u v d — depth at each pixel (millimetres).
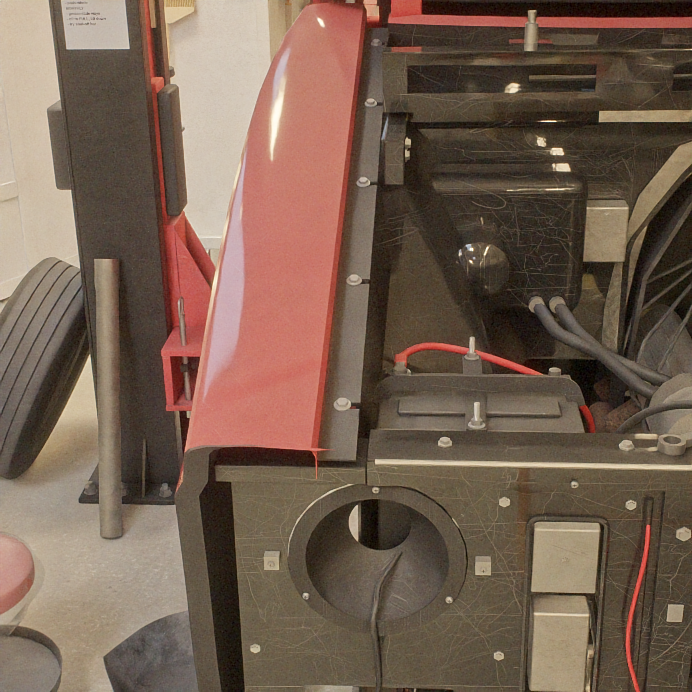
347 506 1449
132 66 3099
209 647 1412
